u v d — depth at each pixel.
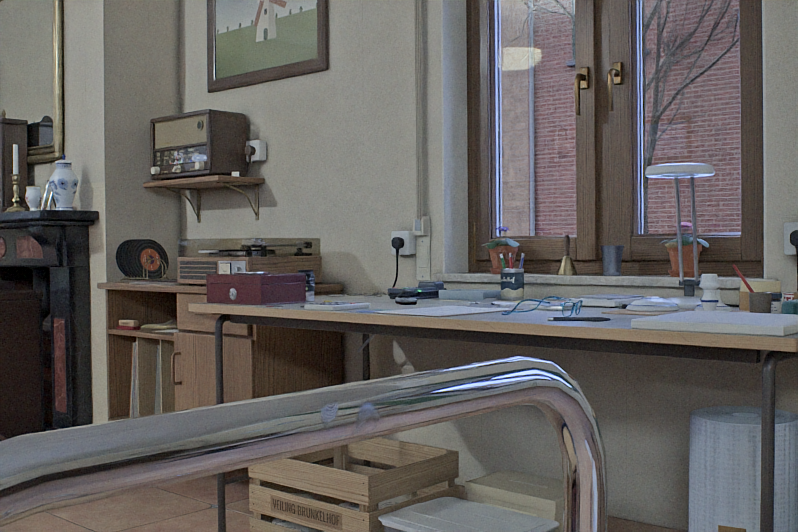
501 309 2.366
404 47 3.243
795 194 2.359
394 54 3.275
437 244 3.161
